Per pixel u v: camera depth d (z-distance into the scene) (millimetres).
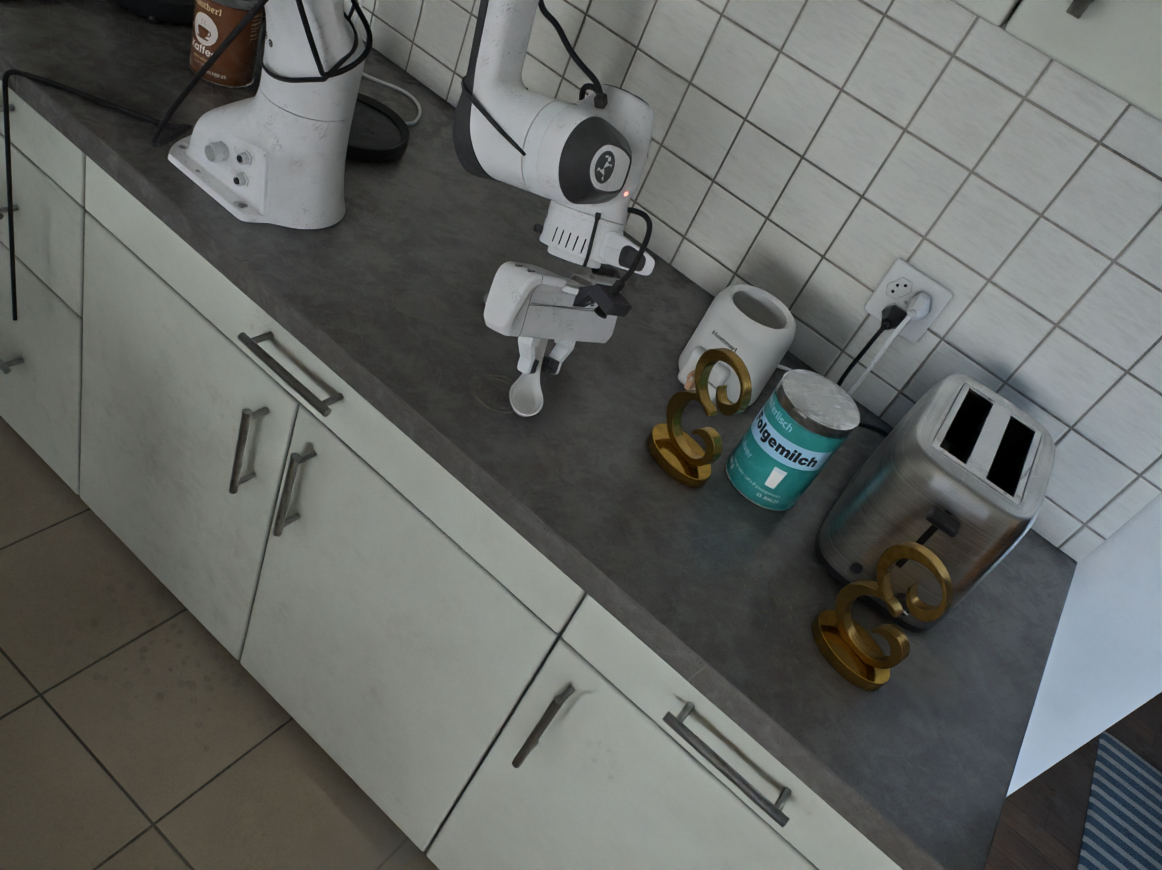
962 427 1092
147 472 1456
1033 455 1004
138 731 1514
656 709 990
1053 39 746
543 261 1290
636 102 940
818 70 1189
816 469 1038
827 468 1182
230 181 1114
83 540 1725
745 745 934
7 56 1159
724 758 959
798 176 1258
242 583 1418
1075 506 1217
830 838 917
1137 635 1244
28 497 1747
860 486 999
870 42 1141
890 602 889
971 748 917
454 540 1077
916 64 1121
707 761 976
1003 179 1115
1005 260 1149
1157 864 2150
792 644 928
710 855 1033
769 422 1026
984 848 832
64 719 1485
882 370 1296
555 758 1129
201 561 1469
